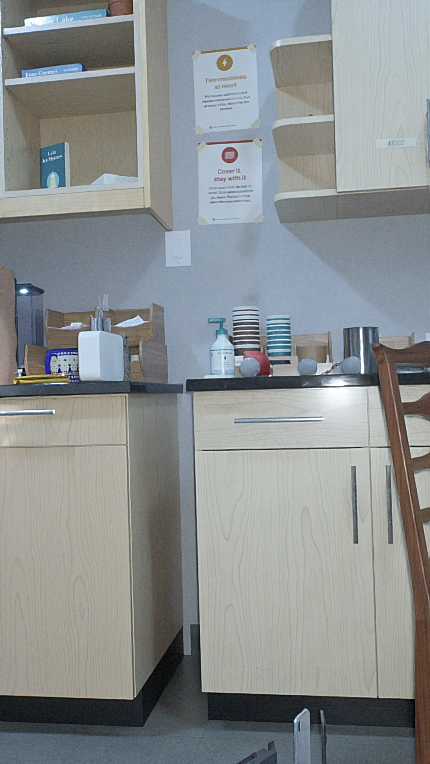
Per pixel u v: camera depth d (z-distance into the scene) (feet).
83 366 6.298
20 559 6.421
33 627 6.392
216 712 6.634
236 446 6.344
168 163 8.326
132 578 6.336
